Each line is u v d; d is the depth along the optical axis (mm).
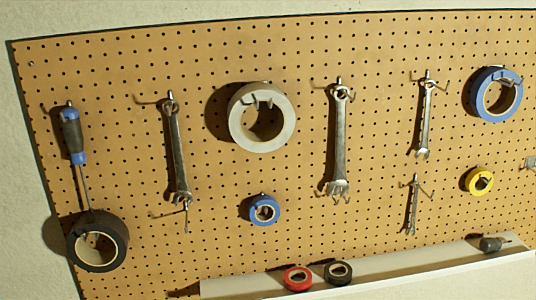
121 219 875
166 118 802
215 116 816
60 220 852
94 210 852
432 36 821
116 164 823
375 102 860
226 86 796
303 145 873
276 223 942
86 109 768
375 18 788
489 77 840
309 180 910
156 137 814
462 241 1057
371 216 978
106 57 736
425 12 798
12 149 797
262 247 963
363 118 870
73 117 737
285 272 962
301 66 804
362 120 872
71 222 858
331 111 852
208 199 889
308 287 936
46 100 748
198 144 834
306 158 887
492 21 828
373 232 999
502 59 868
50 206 861
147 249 916
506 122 936
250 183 889
